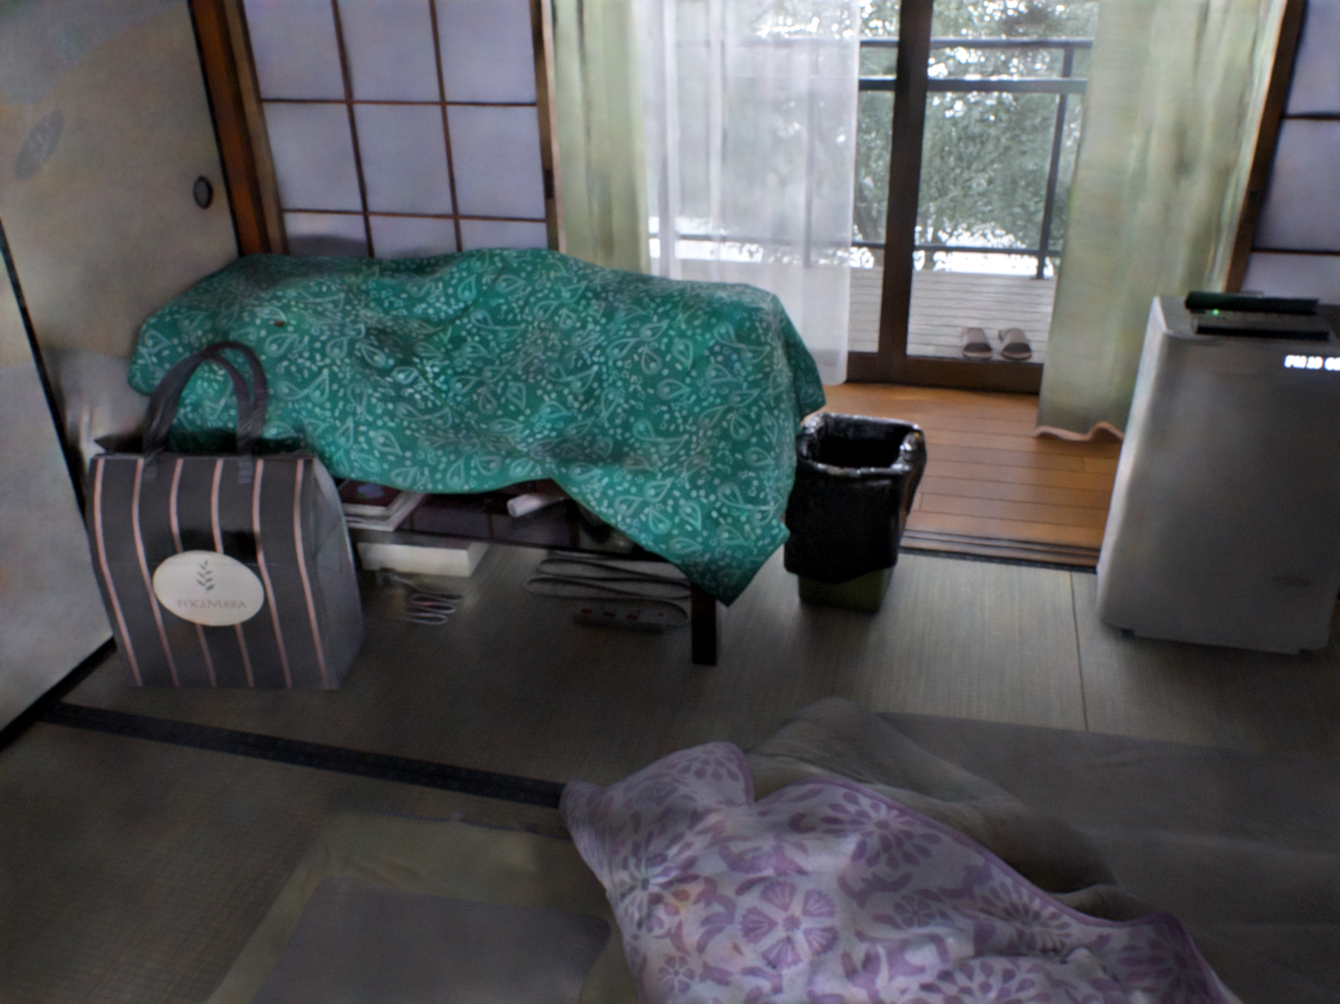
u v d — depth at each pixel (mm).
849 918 1181
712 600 2171
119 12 2250
